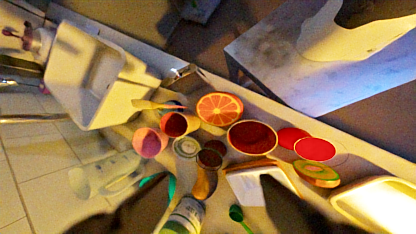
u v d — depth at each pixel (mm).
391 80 207
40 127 357
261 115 227
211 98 190
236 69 457
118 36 401
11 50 462
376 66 213
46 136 341
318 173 164
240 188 213
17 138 299
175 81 195
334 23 177
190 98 290
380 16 139
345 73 230
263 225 229
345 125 804
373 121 751
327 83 241
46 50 389
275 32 276
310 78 251
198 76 201
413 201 154
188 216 232
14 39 449
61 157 309
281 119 214
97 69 417
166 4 1059
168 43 1379
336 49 207
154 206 55
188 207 252
